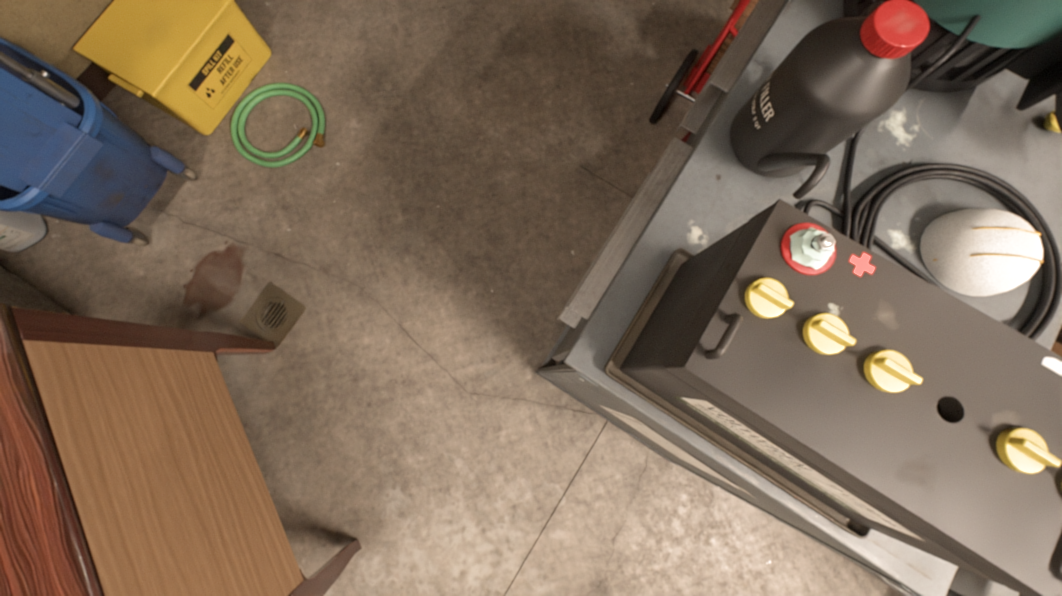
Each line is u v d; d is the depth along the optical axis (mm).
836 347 340
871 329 349
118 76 1390
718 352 328
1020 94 635
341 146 1578
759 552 1329
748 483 548
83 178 1192
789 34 655
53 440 657
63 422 685
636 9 1682
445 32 1665
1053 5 477
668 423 552
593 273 626
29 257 1502
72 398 716
